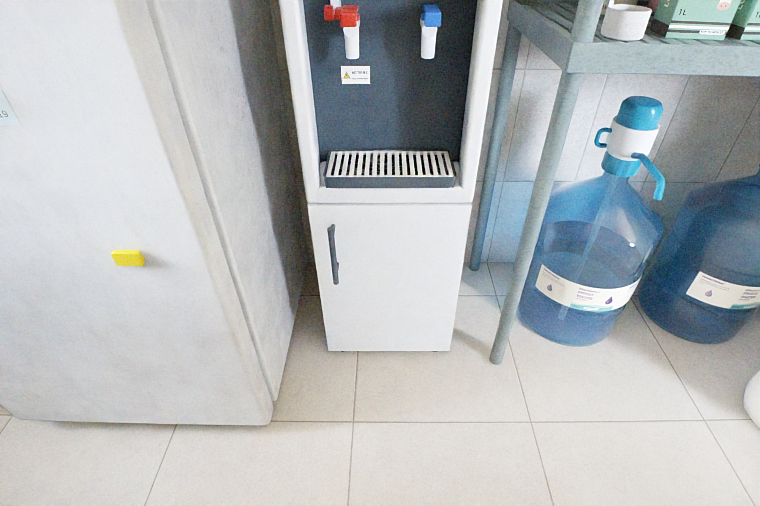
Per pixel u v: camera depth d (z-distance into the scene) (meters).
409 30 0.687
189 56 0.513
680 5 0.606
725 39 0.637
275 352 0.922
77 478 0.843
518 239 1.298
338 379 1.027
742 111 1.030
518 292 0.891
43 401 0.833
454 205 0.779
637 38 0.617
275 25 0.922
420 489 0.829
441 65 0.722
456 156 0.832
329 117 0.783
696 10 0.608
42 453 0.882
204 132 0.559
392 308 0.956
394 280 0.900
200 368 0.750
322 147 0.822
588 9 0.553
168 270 0.598
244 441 0.906
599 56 0.587
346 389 1.005
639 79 0.986
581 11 0.560
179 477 0.847
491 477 0.845
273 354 0.905
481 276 1.309
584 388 1.000
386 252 0.851
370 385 1.013
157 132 0.465
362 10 0.669
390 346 1.044
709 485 0.823
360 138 0.809
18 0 0.380
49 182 0.507
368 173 0.748
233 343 0.703
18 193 0.517
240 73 0.695
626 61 0.591
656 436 0.905
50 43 0.405
